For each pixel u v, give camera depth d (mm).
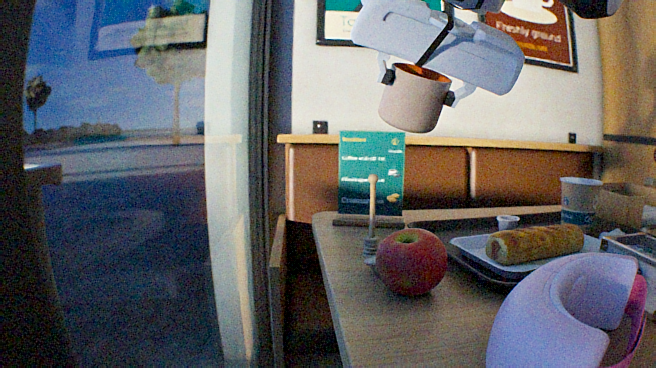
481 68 399
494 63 392
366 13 381
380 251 353
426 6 368
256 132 1107
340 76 1146
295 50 1122
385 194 623
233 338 1266
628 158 1096
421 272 326
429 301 339
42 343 94
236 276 1227
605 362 197
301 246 1132
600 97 1220
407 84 438
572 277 221
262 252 1162
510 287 326
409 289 335
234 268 1222
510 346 167
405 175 1147
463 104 1187
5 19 74
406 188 1149
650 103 950
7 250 85
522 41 1152
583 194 507
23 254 93
